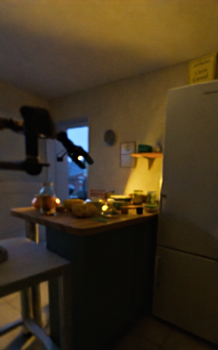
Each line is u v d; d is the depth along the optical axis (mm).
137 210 1178
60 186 3061
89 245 829
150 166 2014
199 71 1211
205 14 1221
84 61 1798
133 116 2045
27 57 1797
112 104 2170
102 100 2238
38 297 1207
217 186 1040
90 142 2425
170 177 1178
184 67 1704
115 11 1244
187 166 1113
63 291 800
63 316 821
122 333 1248
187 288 1214
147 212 1289
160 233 1267
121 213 1172
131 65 1810
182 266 1213
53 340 1043
